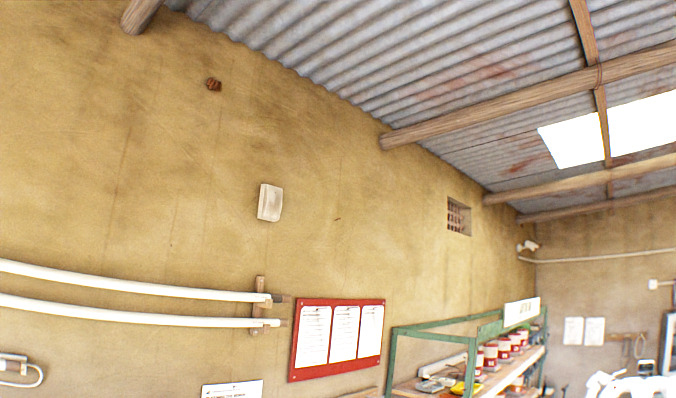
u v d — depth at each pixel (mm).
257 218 1090
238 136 1090
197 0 971
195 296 870
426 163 1849
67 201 746
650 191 1985
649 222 2452
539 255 3414
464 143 1782
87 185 783
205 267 953
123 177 845
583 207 2466
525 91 1074
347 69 1250
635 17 709
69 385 661
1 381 557
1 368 539
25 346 618
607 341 2495
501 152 1821
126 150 859
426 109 1456
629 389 1340
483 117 1213
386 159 1595
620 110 1195
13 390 572
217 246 987
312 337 1135
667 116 1120
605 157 1564
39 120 723
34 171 703
